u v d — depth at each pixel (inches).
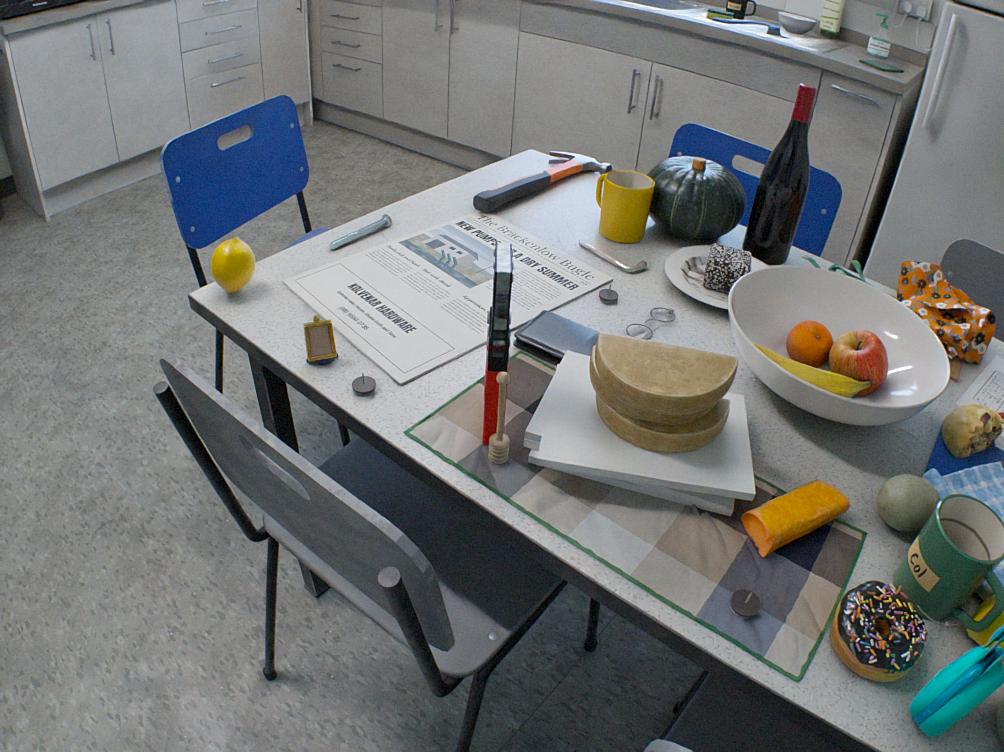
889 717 17.97
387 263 38.18
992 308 42.82
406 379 30.11
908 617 19.59
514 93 106.57
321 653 48.08
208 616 49.43
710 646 20.40
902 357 30.85
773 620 21.14
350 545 24.35
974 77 58.60
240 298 34.83
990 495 25.18
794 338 31.56
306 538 29.07
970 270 43.11
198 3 106.76
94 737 39.55
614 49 91.49
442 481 25.76
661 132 93.26
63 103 95.41
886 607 19.97
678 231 41.90
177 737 40.88
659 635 21.42
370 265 37.91
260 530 36.48
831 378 28.58
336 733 43.00
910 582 21.09
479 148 116.95
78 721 40.25
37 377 70.41
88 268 90.52
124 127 107.05
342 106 139.26
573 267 39.05
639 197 40.25
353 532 22.81
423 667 26.23
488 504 24.88
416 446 27.05
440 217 43.62
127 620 47.93
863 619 19.57
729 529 24.33
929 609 20.56
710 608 21.54
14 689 41.09
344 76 130.67
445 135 120.68
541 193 47.68
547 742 43.64
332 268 37.44
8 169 109.69
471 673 30.29
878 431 29.23
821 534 24.21
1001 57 55.66
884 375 29.37
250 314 33.70
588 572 22.66
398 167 123.88
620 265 39.39
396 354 31.51
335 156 127.38
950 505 21.16
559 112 102.81
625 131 96.98
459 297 35.74
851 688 18.94
